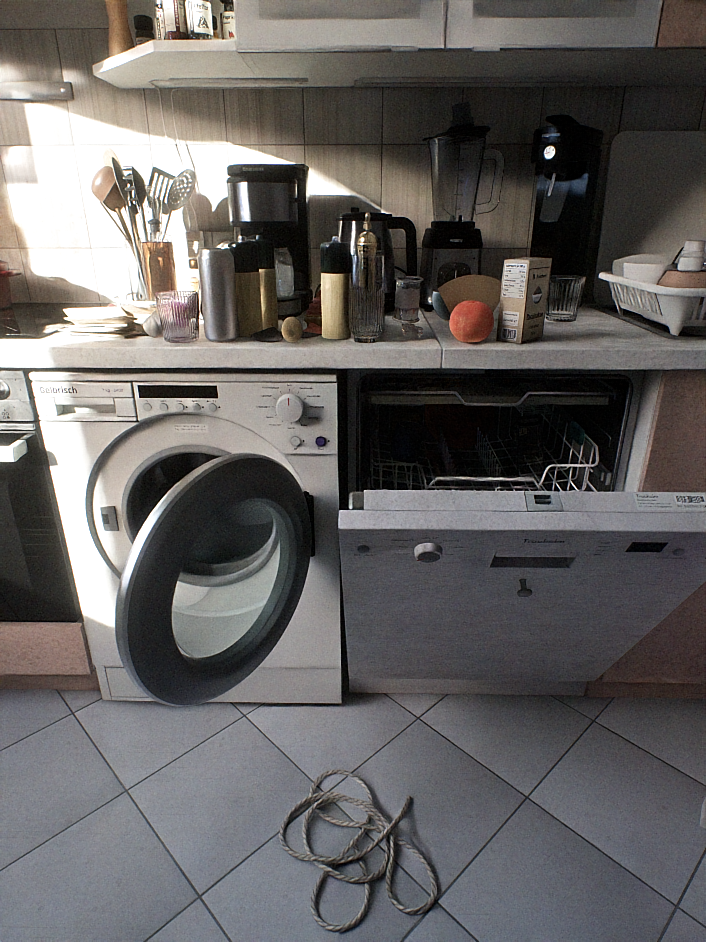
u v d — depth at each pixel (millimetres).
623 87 1462
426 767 1324
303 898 1070
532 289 1101
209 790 1271
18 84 1472
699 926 1027
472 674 1415
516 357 1100
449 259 1465
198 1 1137
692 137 1491
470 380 1431
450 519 853
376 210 1582
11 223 1612
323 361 1110
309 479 1225
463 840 1169
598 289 1609
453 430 1684
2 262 1506
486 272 1638
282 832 1174
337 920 1036
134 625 883
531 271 1082
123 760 1342
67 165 1554
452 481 1424
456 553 903
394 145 1521
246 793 1264
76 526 1280
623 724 1436
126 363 1119
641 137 1493
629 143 1501
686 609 1336
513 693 1518
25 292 1683
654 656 1389
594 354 1095
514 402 1259
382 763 1334
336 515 1257
